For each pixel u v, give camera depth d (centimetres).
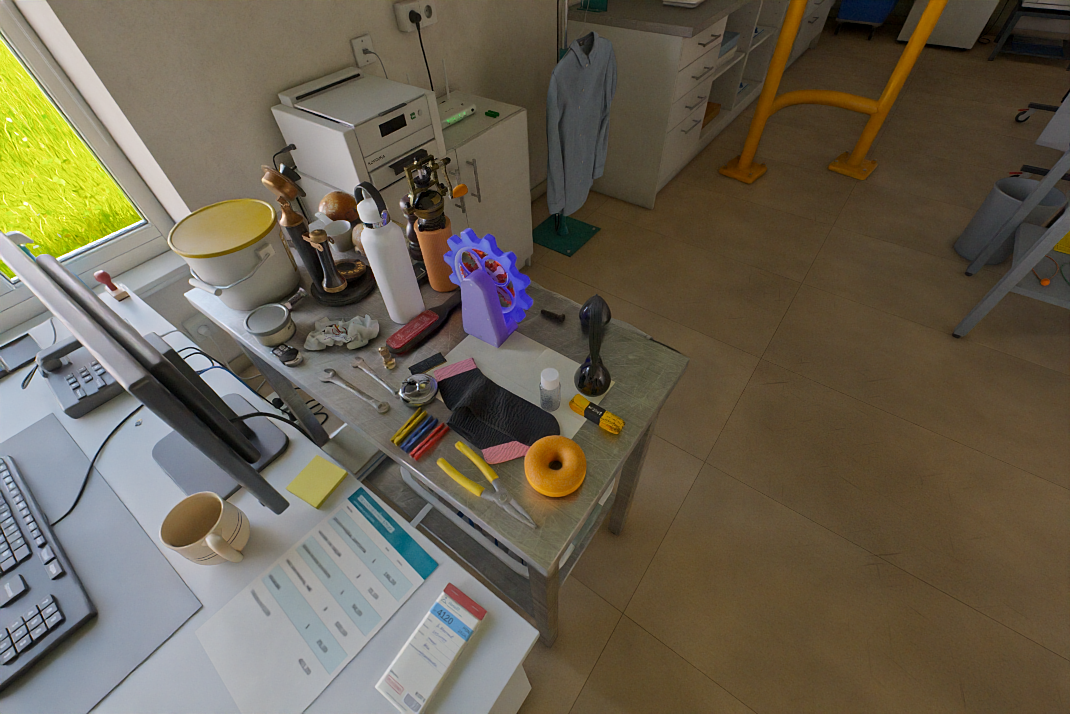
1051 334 196.7
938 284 220.0
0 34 113.7
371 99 136.3
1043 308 207.1
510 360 85.0
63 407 91.0
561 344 87.3
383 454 141.8
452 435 74.8
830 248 241.3
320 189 148.9
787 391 181.7
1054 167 183.5
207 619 68.1
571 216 269.7
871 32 456.8
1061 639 124.6
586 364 76.0
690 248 245.4
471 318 85.3
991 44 442.2
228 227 90.1
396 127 135.6
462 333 90.1
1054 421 168.8
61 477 84.3
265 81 138.6
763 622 129.6
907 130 328.3
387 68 168.5
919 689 118.5
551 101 182.1
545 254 246.2
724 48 268.9
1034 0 381.0
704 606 132.7
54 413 94.3
